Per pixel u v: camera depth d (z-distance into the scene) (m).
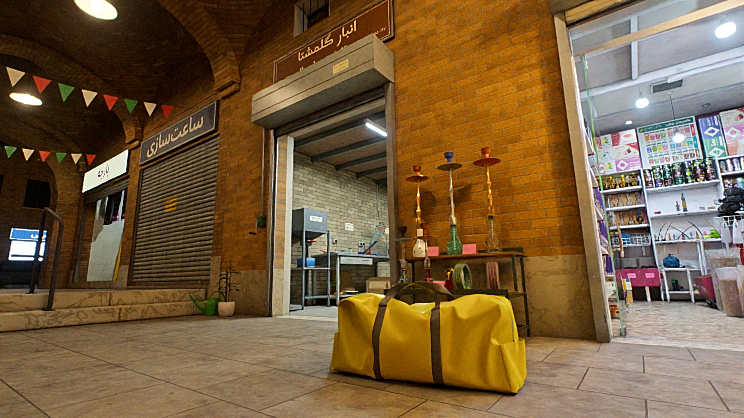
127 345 2.399
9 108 8.289
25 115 8.499
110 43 6.464
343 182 7.014
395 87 3.535
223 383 1.458
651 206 5.872
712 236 5.003
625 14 2.627
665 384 1.340
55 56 6.339
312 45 4.368
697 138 5.596
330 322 3.502
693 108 5.453
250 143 4.930
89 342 2.552
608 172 6.082
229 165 5.175
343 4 4.178
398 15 3.645
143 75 6.990
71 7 5.850
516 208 2.676
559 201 2.507
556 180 2.538
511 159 2.750
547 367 1.622
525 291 2.504
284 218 4.477
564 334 2.375
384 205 8.092
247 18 5.224
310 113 4.138
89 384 1.478
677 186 5.473
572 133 2.456
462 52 3.140
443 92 3.198
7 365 1.859
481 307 1.325
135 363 1.853
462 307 1.375
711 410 1.078
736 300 3.311
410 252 3.168
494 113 2.884
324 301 6.179
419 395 1.264
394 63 3.587
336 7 4.246
